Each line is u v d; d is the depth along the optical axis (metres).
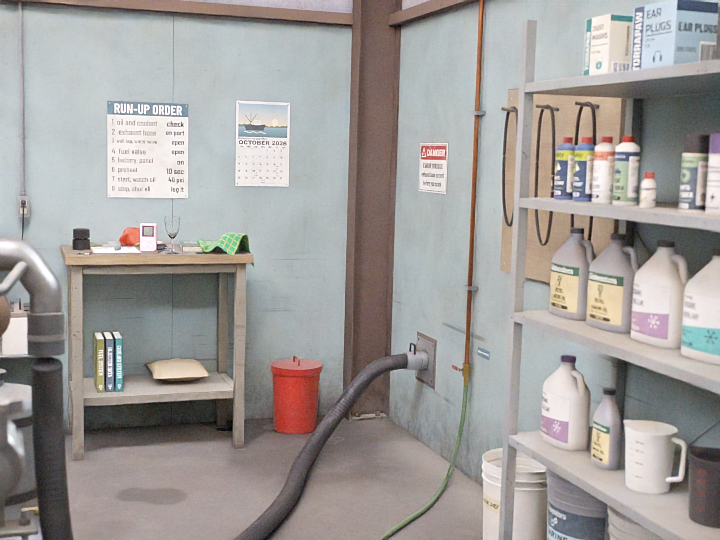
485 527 3.714
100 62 5.028
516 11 4.121
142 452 4.871
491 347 4.382
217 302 5.335
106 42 5.026
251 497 4.278
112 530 3.868
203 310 5.361
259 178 5.366
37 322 2.488
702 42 2.681
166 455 4.834
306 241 5.504
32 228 5.019
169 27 5.119
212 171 5.284
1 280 5.001
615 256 2.902
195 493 4.309
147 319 5.267
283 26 5.314
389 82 5.441
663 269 2.677
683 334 2.573
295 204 5.457
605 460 2.939
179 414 5.388
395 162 5.440
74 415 4.686
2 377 3.087
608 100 3.451
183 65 5.166
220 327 5.317
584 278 3.077
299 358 5.575
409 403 5.317
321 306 5.580
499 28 4.268
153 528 3.899
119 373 4.856
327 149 5.479
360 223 5.487
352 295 5.460
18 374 5.085
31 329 2.498
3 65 4.880
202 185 5.276
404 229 5.351
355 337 5.560
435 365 4.974
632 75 2.595
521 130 3.167
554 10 3.830
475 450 4.551
